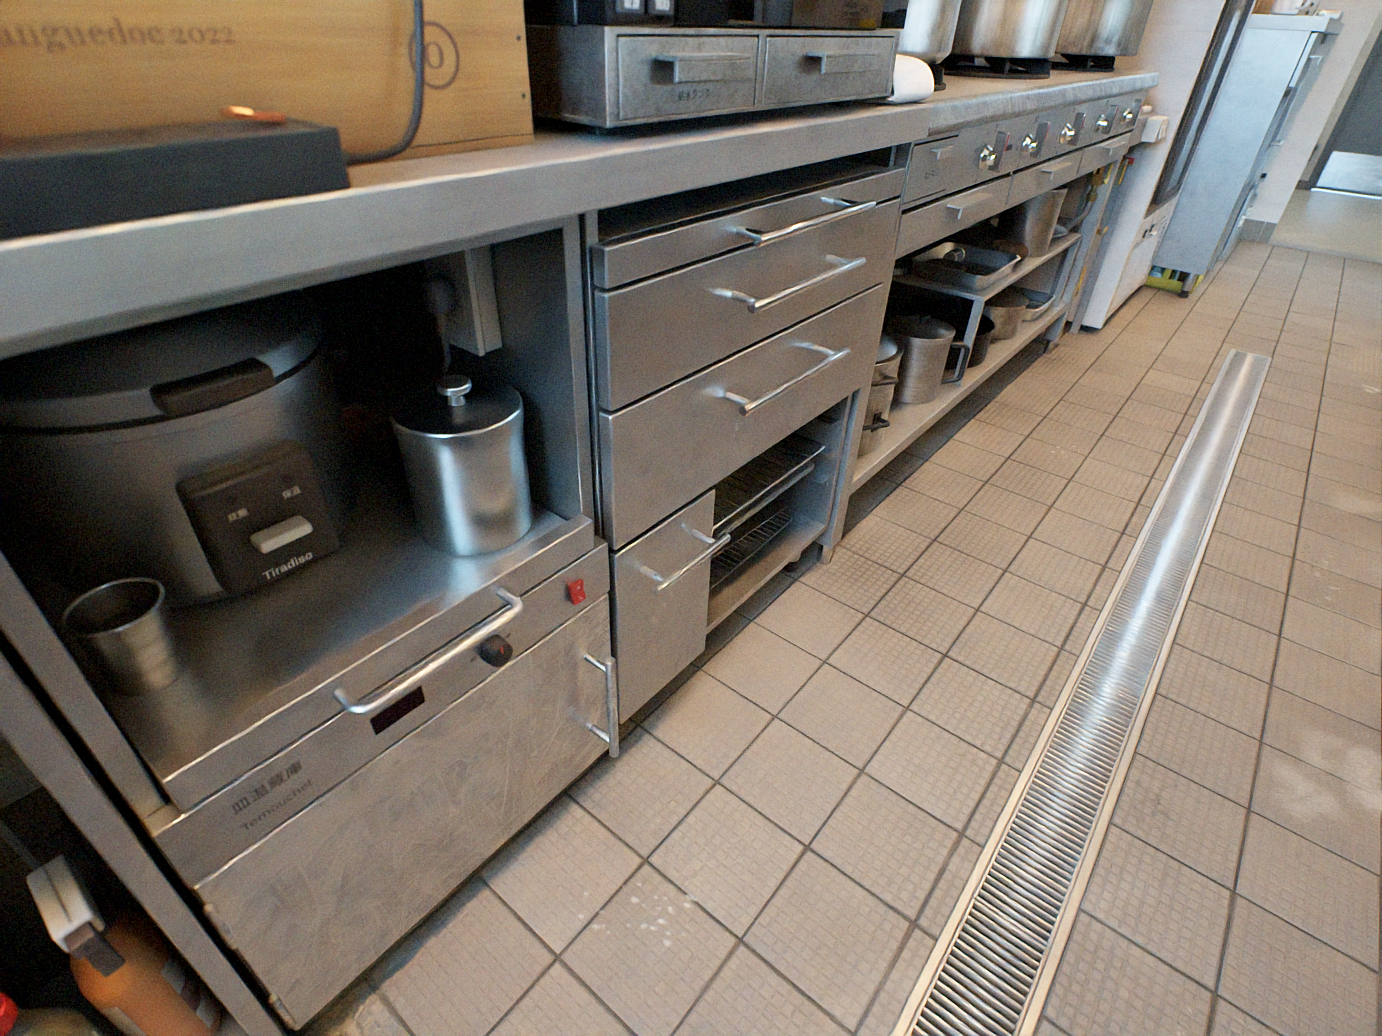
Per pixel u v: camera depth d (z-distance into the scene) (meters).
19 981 0.775
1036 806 1.002
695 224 0.678
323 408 0.659
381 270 0.797
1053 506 1.614
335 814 0.614
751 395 0.886
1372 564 1.476
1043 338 2.438
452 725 0.690
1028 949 0.840
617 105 0.556
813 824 0.960
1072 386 2.157
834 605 1.318
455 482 0.663
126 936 0.554
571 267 0.610
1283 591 1.394
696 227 0.680
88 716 0.444
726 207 0.736
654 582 0.878
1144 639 1.272
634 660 0.915
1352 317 2.780
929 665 1.204
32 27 0.325
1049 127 1.392
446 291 0.662
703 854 0.921
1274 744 1.093
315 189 0.390
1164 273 2.953
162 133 0.349
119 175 0.323
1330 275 3.261
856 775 1.026
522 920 0.849
